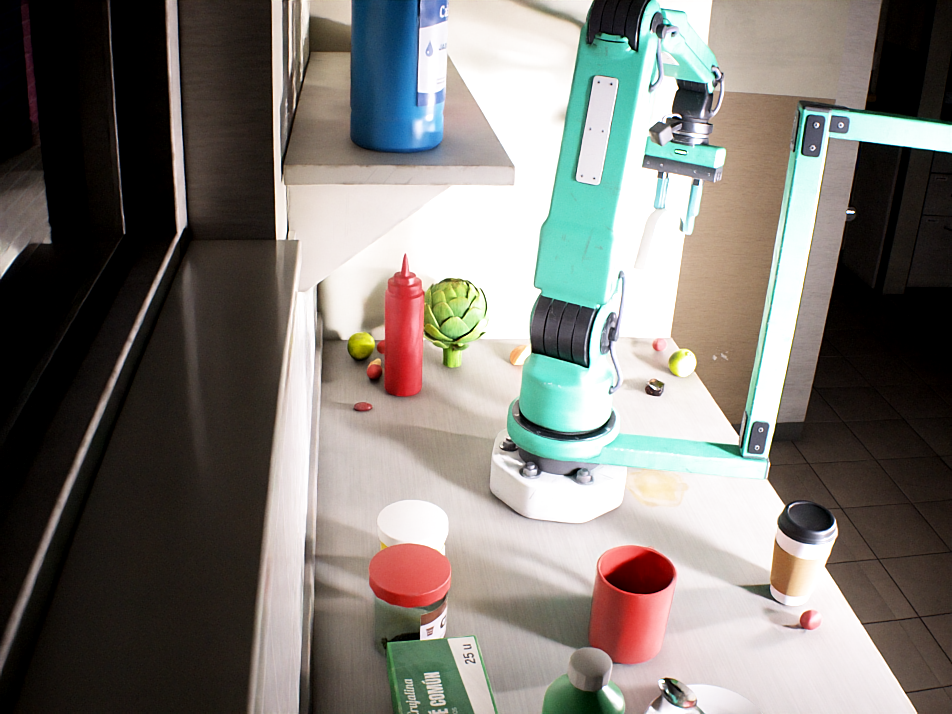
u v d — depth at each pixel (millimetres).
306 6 1251
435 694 798
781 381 1077
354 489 1196
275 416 516
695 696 861
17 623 334
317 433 1245
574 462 1154
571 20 1397
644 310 1619
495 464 1180
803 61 2576
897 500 2821
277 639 600
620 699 677
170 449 480
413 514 1028
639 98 1026
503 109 1445
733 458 1127
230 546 413
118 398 514
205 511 435
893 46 4159
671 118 1389
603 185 1054
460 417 1369
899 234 4246
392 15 803
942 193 4240
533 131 1465
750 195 2735
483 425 1352
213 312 632
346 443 1292
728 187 2717
